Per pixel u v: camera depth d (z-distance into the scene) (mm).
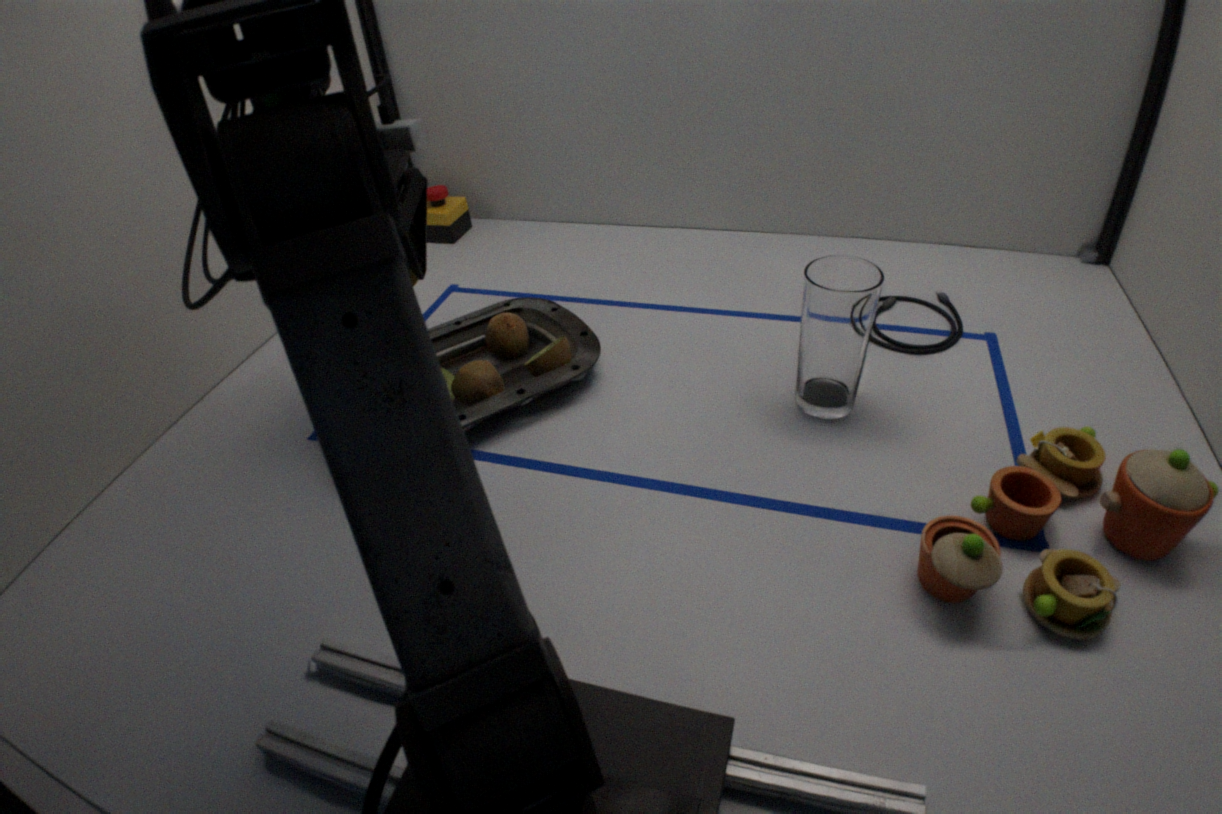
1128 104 739
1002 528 516
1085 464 528
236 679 473
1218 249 586
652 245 993
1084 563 454
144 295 677
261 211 254
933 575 468
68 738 434
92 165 594
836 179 917
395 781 394
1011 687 424
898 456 606
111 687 469
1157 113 717
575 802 312
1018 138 809
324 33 265
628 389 718
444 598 274
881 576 506
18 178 523
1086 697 410
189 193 714
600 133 974
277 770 418
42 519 587
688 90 899
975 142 830
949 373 696
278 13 253
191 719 448
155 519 614
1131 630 443
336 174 261
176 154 688
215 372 787
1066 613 436
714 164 955
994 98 789
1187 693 399
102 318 632
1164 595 461
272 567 558
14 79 496
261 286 250
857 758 400
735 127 913
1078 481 538
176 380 732
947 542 458
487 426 687
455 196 1115
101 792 402
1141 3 665
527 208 1091
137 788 406
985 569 436
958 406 653
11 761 417
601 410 693
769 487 589
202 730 441
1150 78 706
